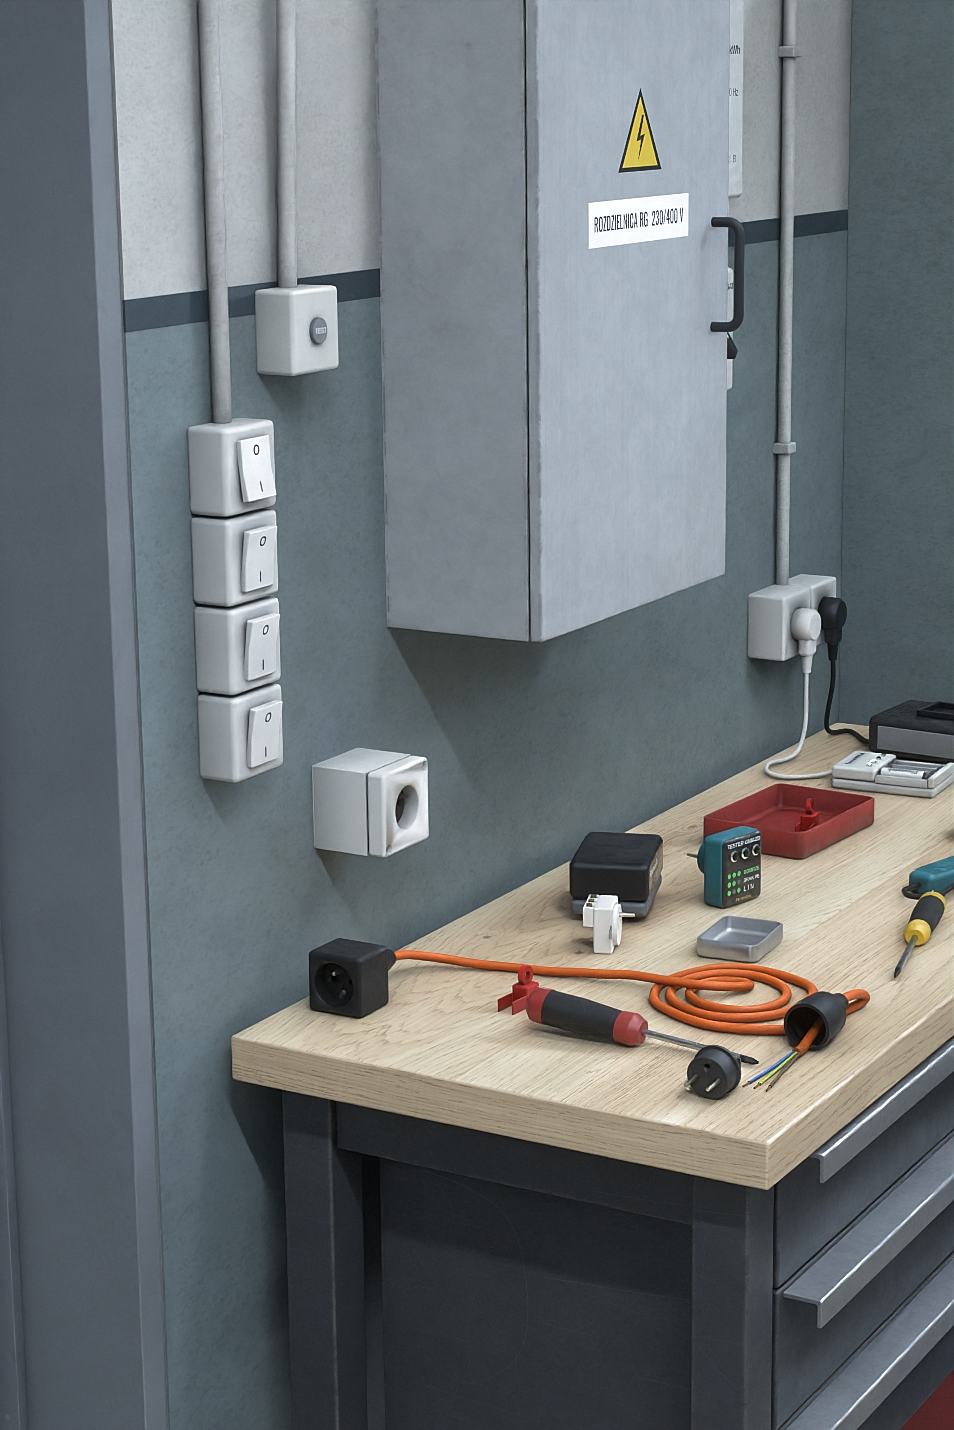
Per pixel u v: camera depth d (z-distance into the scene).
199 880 2.315
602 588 2.540
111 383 2.145
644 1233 2.282
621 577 2.571
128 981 2.246
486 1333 2.386
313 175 2.351
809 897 2.715
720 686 3.173
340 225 2.394
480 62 2.363
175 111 2.176
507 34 2.344
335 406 2.417
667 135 2.557
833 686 3.304
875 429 3.384
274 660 2.300
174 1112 2.319
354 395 2.442
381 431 2.487
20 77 2.113
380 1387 2.667
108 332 2.135
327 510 2.424
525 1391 2.377
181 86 2.179
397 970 2.510
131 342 2.158
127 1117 2.274
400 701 2.564
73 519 2.175
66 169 2.109
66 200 2.115
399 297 2.451
